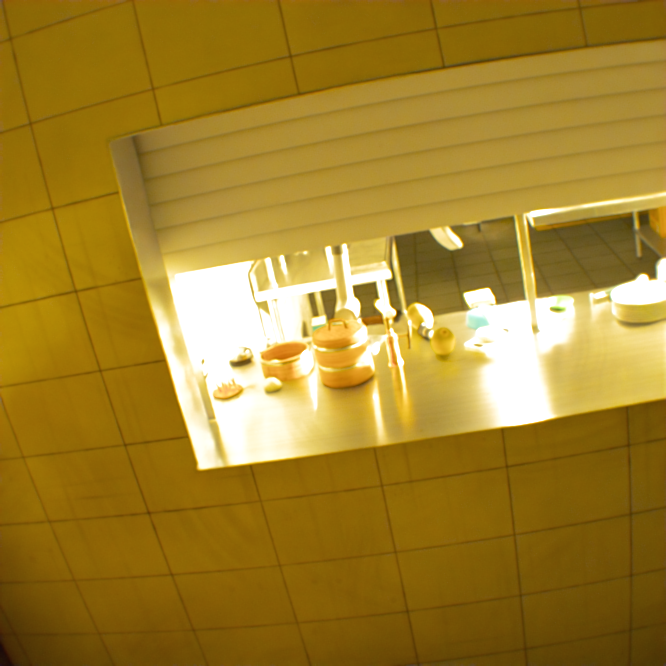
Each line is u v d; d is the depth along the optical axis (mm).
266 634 2122
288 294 3468
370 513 1949
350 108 1803
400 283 4701
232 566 2046
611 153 1805
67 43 1612
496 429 1840
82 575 2113
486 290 2268
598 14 1496
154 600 2117
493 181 1858
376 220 1926
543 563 1962
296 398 2202
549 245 6234
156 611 2131
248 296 3426
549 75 1731
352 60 1581
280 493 1951
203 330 2735
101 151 1692
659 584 1962
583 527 1915
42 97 1658
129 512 2017
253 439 2010
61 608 2169
